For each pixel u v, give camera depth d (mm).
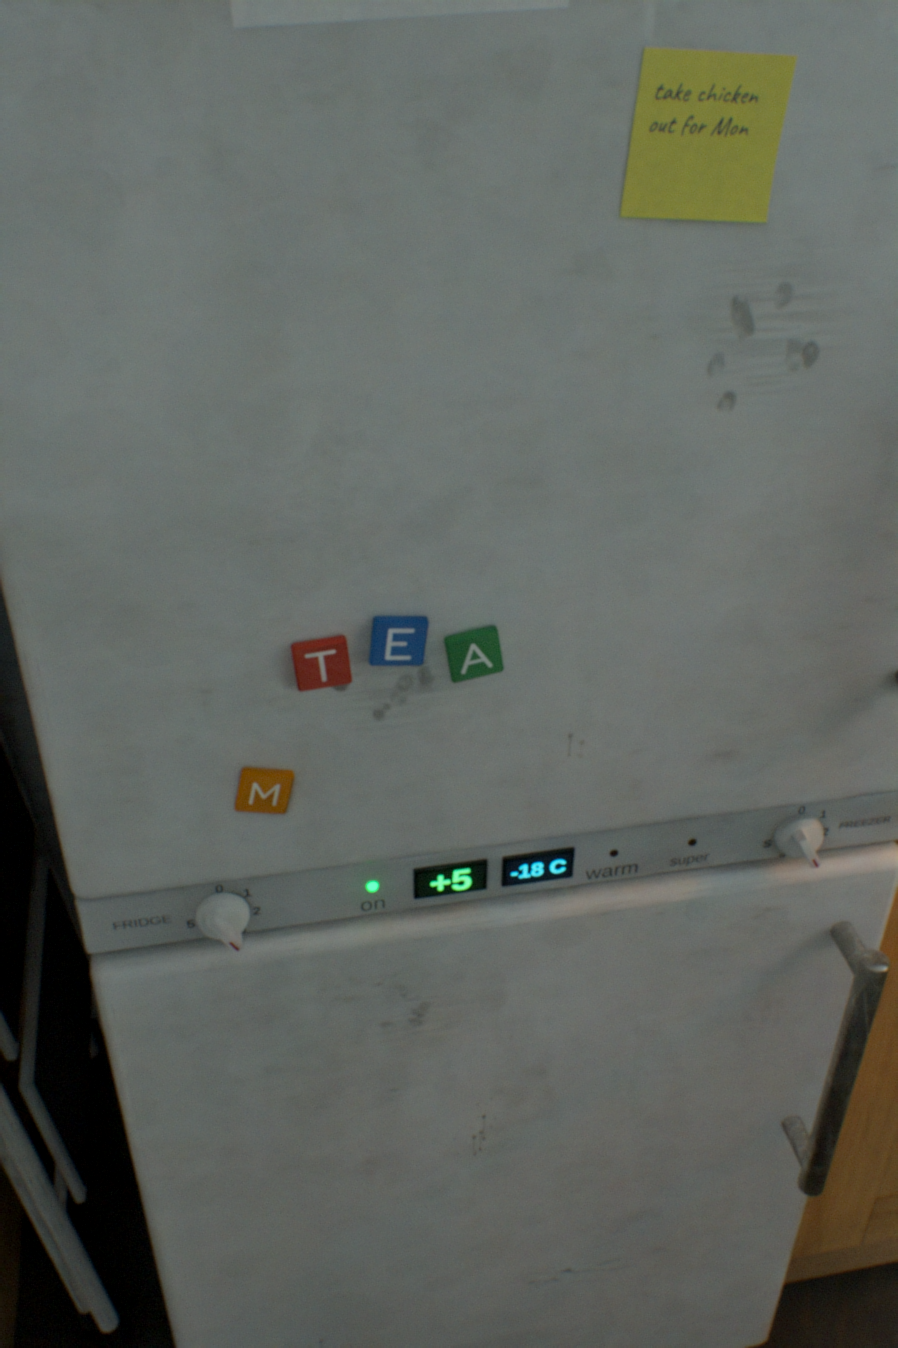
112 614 717
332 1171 1053
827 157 650
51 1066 1336
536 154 620
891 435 754
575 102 610
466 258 642
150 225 603
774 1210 1231
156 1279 1524
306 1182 1055
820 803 939
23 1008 1734
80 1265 1354
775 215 662
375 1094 1007
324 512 707
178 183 595
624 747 851
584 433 712
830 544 790
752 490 756
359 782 823
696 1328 1335
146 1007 900
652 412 713
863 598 820
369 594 743
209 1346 1167
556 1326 1274
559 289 661
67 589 703
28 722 1522
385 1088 1006
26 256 600
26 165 578
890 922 1096
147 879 833
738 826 934
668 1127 1115
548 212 638
